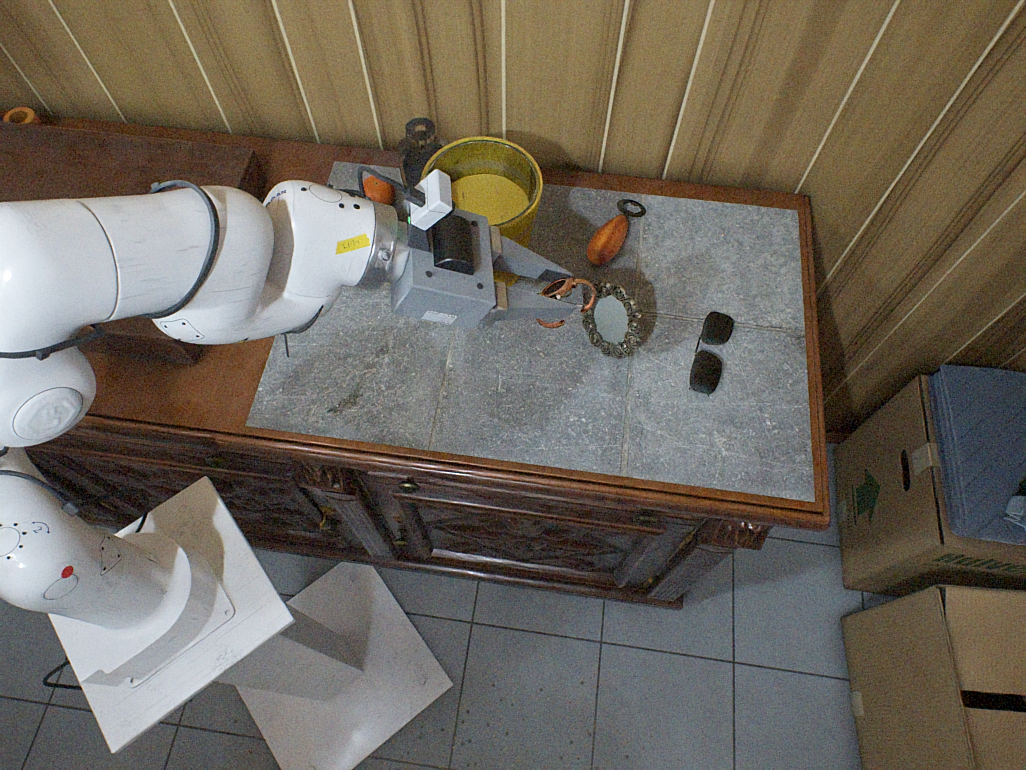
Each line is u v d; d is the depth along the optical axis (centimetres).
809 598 166.8
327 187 59.3
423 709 155.5
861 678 152.3
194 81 106.5
